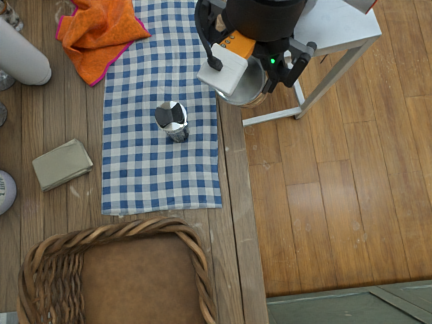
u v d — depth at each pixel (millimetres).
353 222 1389
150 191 529
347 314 991
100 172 540
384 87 1506
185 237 386
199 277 380
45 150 549
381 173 1428
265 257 1368
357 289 1206
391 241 1371
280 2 231
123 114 556
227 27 312
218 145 545
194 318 486
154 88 564
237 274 505
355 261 1358
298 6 237
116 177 535
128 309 490
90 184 536
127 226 386
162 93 562
